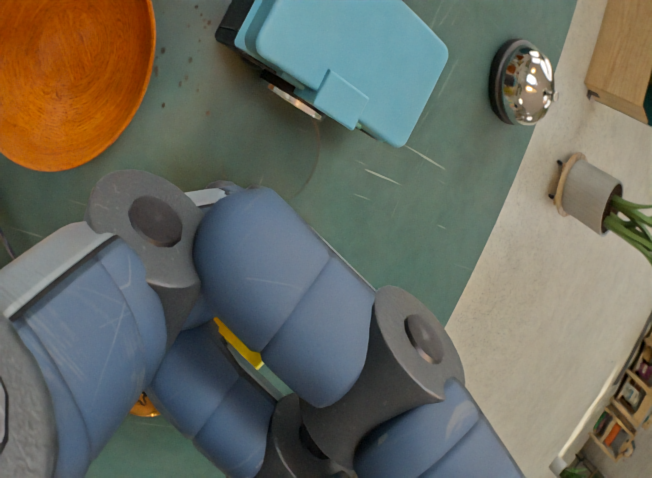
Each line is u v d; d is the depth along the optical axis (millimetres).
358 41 212
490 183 439
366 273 406
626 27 1637
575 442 5810
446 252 449
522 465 4306
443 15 328
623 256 3206
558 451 5241
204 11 248
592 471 6293
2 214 230
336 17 201
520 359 2757
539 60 347
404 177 380
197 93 270
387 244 404
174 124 271
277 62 198
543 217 2147
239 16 219
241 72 278
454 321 2104
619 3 1670
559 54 415
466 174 416
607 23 1747
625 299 3819
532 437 3926
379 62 223
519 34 375
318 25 199
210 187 71
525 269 2261
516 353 2673
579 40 1743
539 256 2290
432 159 387
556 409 3962
